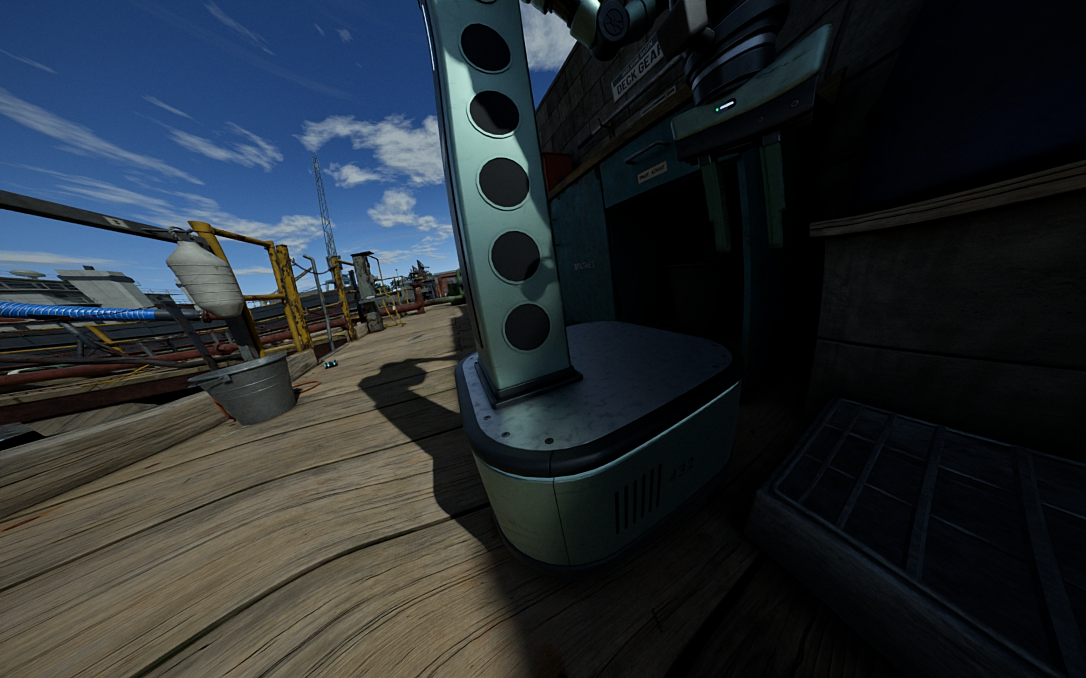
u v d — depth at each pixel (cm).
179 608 29.5
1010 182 23.5
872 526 25.3
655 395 26.1
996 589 21.7
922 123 30.0
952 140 27.9
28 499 57.7
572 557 22.3
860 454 34.0
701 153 20.5
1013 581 22.3
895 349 31.9
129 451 66.7
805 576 21.7
